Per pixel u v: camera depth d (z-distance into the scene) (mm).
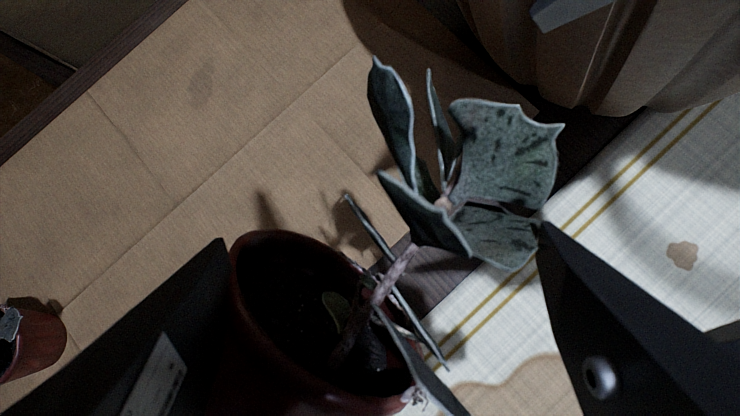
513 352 322
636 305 74
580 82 250
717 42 200
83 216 388
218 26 405
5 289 386
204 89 395
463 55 367
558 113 351
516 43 261
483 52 369
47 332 349
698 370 62
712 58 216
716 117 333
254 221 365
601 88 262
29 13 451
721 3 163
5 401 367
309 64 385
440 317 334
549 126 82
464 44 368
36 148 408
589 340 81
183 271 91
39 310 378
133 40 420
